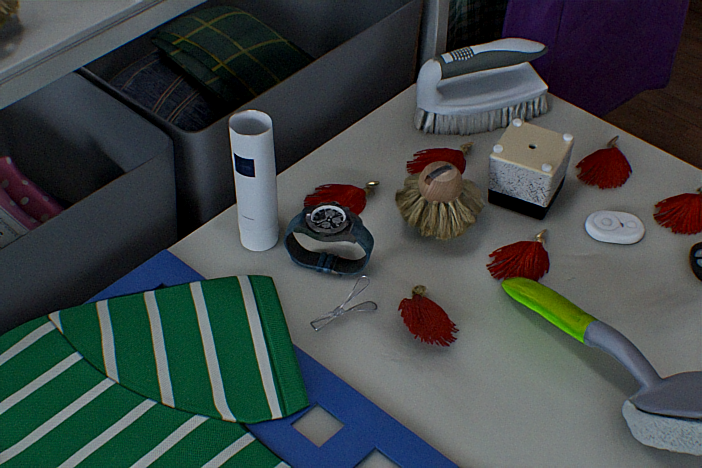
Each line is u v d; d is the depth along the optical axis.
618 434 0.981
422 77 1.234
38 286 1.108
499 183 1.164
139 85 1.456
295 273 1.120
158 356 1.029
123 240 1.171
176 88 1.446
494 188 1.173
